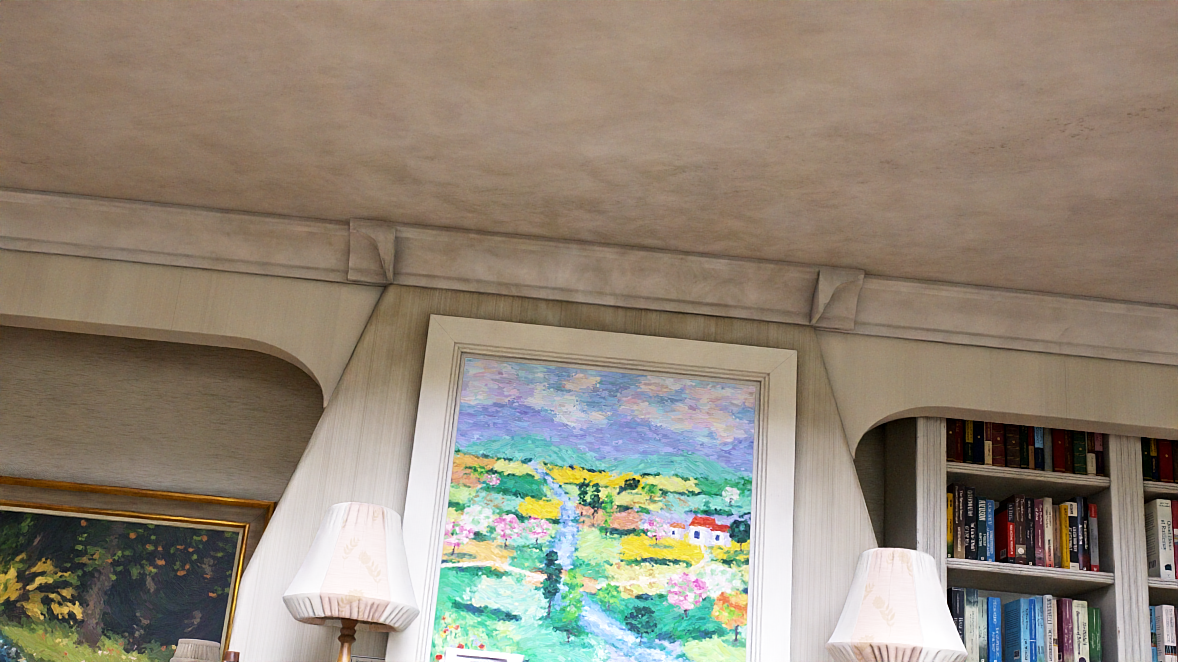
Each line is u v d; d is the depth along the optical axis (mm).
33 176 3504
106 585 3892
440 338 3582
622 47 2655
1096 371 3737
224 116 3086
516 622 3350
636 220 3446
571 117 2949
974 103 2746
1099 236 3302
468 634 3333
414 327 3628
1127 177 2996
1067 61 2568
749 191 3227
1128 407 3709
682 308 3678
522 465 3494
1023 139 2871
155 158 3335
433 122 3026
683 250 3607
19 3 2690
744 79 2733
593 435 3535
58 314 3612
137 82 2965
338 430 3527
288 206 3550
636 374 3603
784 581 3408
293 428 4091
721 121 2909
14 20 2755
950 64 2613
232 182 3433
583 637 3348
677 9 2512
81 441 4040
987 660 3689
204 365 4137
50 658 3819
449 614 3347
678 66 2706
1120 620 3712
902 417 3762
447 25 2633
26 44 2845
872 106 2792
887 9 2454
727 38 2592
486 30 2638
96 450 4034
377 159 3233
